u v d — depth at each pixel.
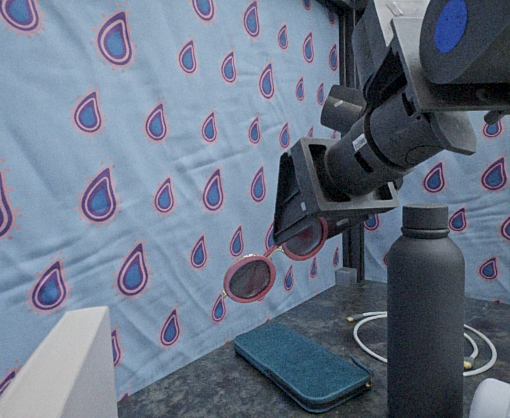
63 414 0.117
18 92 0.328
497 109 0.213
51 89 0.349
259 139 0.594
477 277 0.689
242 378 0.452
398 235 0.785
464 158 0.684
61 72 0.356
